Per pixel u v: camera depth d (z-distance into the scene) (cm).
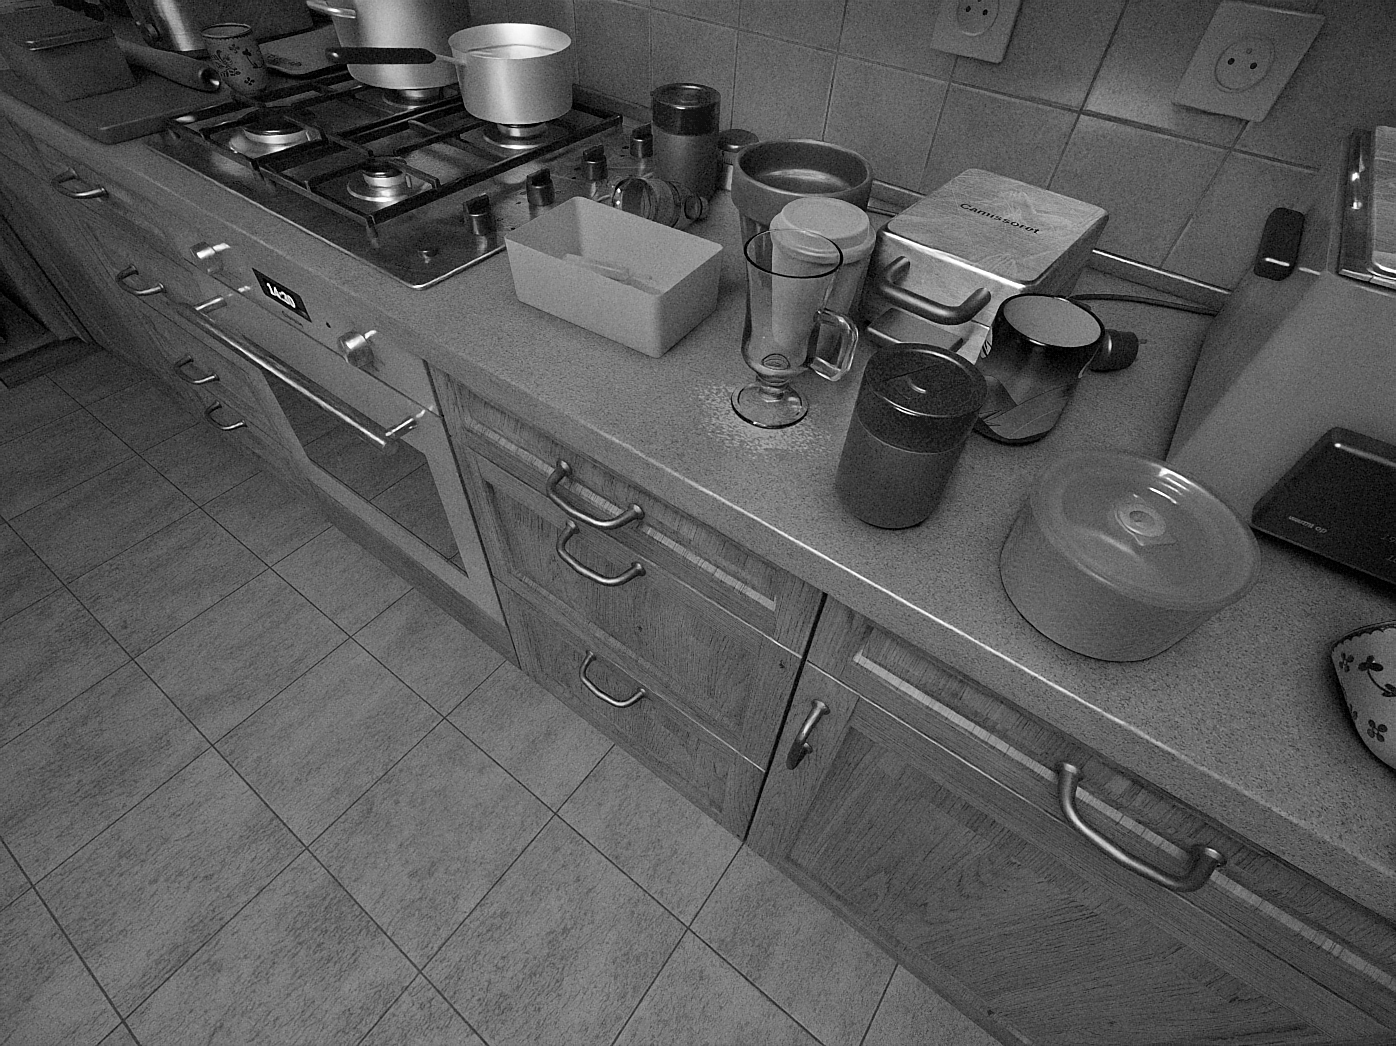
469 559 109.1
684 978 108.6
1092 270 81.7
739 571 64.0
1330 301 42.0
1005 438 58.4
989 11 72.5
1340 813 39.9
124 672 139.4
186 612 149.2
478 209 79.4
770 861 109.5
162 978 106.0
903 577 50.1
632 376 64.6
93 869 115.6
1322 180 56.0
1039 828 59.5
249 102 96.2
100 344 193.7
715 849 121.4
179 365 138.3
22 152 124.5
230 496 171.8
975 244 61.7
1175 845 51.6
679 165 83.9
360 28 95.3
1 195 155.7
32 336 192.7
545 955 109.9
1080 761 51.9
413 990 106.2
